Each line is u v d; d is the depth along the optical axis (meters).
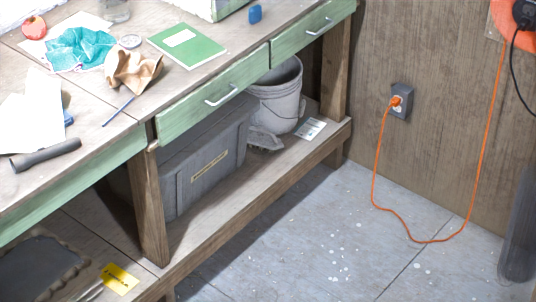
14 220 1.891
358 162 3.204
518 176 2.707
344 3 2.620
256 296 2.732
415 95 2.821
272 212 3.029
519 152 2.652
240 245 2.907
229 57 2.278
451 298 2.717
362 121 3.066
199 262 2.632
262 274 2.804
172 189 2.556
